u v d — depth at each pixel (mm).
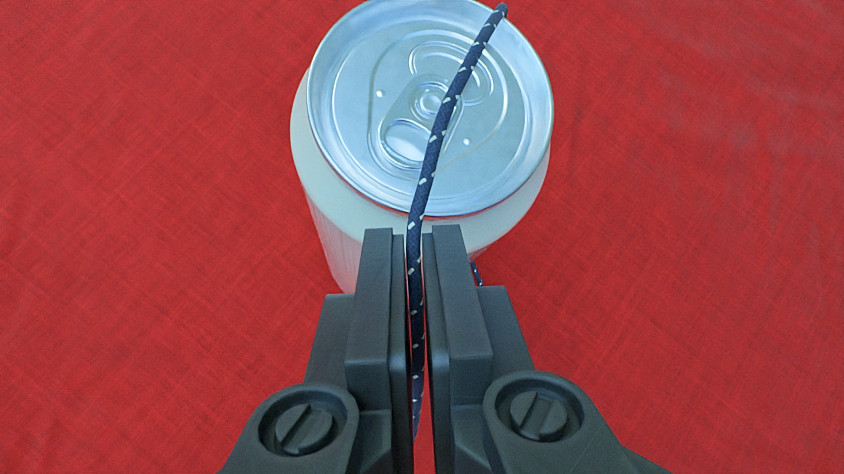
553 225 282
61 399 231
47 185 252
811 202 308
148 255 250
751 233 298
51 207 250
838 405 280
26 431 226
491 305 79
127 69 271
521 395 54
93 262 246
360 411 59
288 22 290
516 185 104
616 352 270
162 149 263
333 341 72
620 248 285
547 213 284
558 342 267
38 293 240
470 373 57
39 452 225
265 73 281
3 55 264
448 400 61
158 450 231
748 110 317
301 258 260
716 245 293
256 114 275
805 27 338
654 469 51
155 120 267
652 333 275
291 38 288
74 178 254
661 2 328
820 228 304
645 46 318
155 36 277
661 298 281
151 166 261
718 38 327
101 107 264
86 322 240
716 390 273
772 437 271
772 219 302
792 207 305
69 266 244
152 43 276
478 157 108
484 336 59
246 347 247
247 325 249
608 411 263
